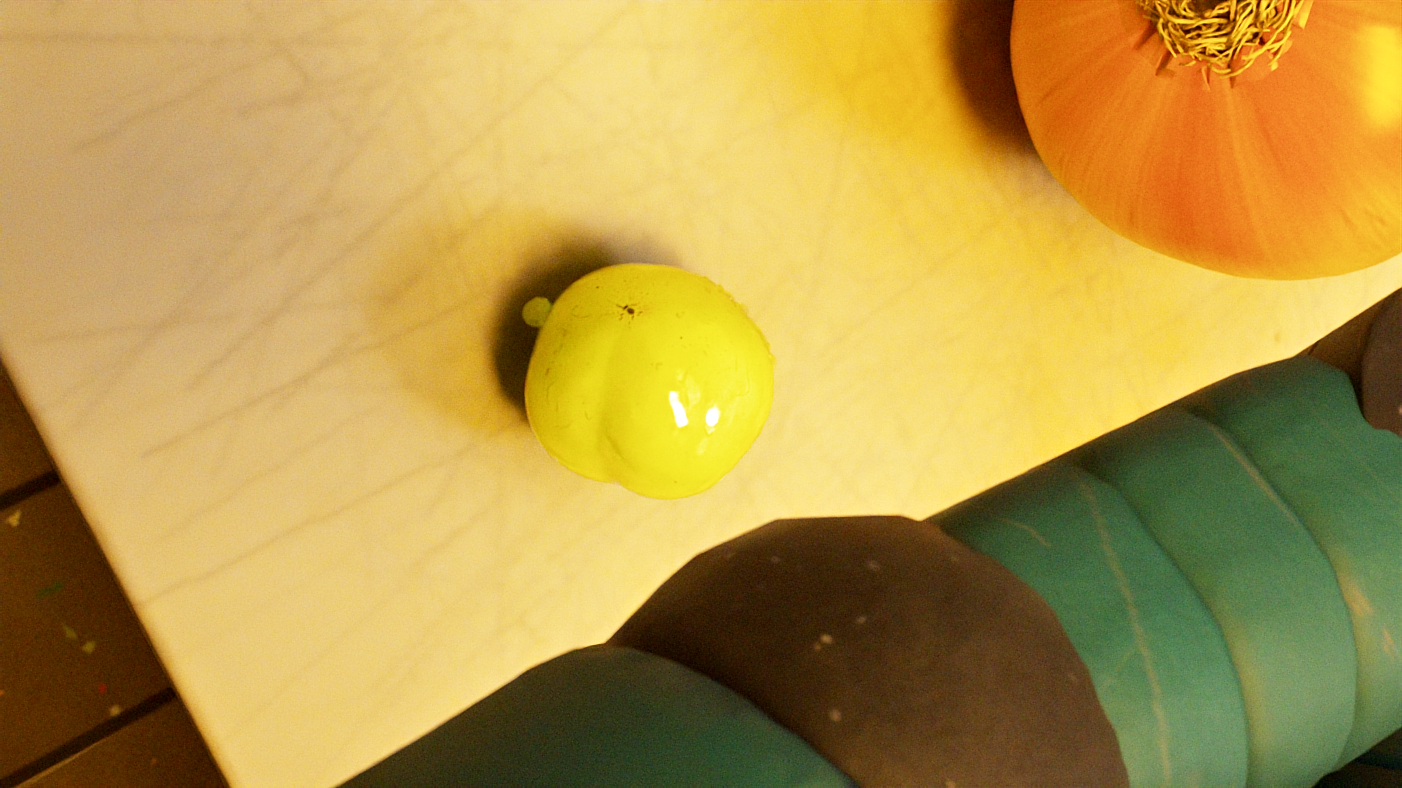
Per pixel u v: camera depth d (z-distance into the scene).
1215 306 0.333
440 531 0.264
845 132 0.286
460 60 0.252
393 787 0.065
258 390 0.246
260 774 0.257
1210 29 0.246
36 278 0.229
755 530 0.080
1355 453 0.088
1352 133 0.249
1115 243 0.318
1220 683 0.079
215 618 0.249
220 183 0.238
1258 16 0.246
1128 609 0.078
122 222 0.233
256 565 0.251
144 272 0.236
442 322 0.258
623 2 0.262
